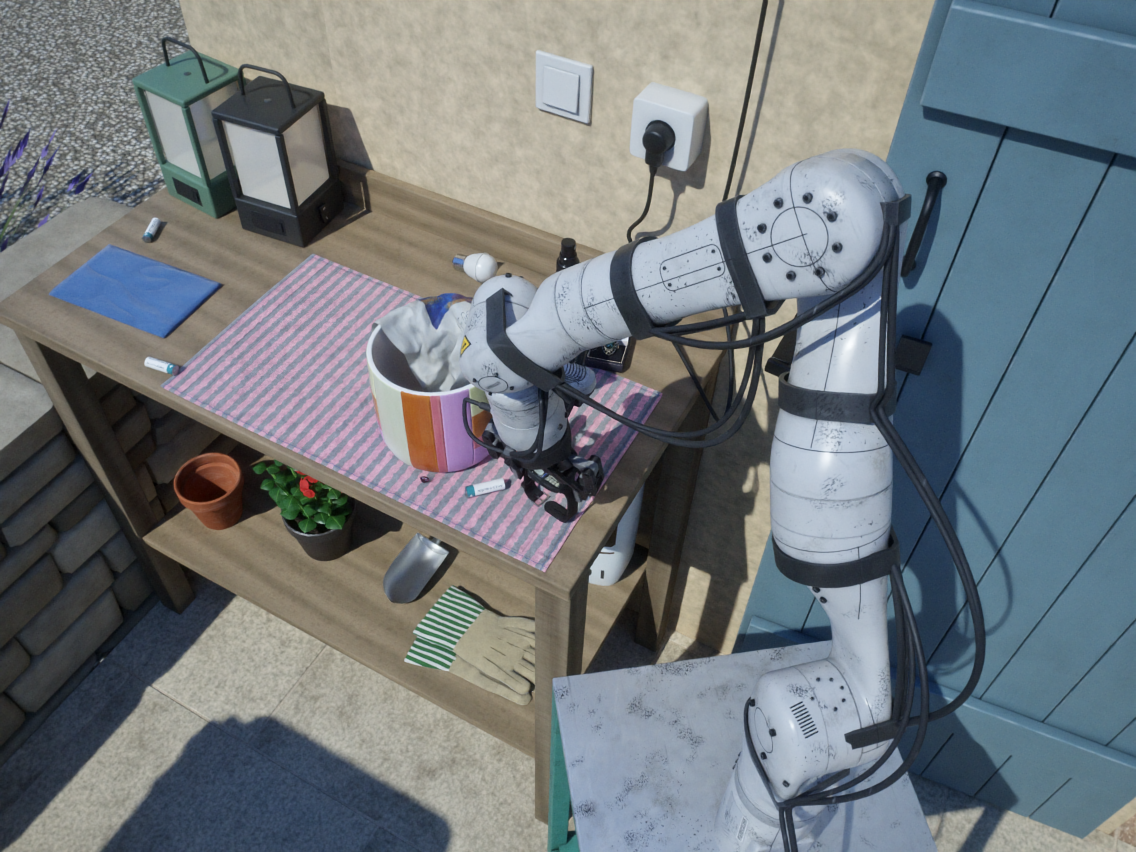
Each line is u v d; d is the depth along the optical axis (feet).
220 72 4.765
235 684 6.300
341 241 4.991
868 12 3.301
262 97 4.611
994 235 3.281
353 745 6.048
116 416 5.679
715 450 5.215
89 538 5.877
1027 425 3.774
